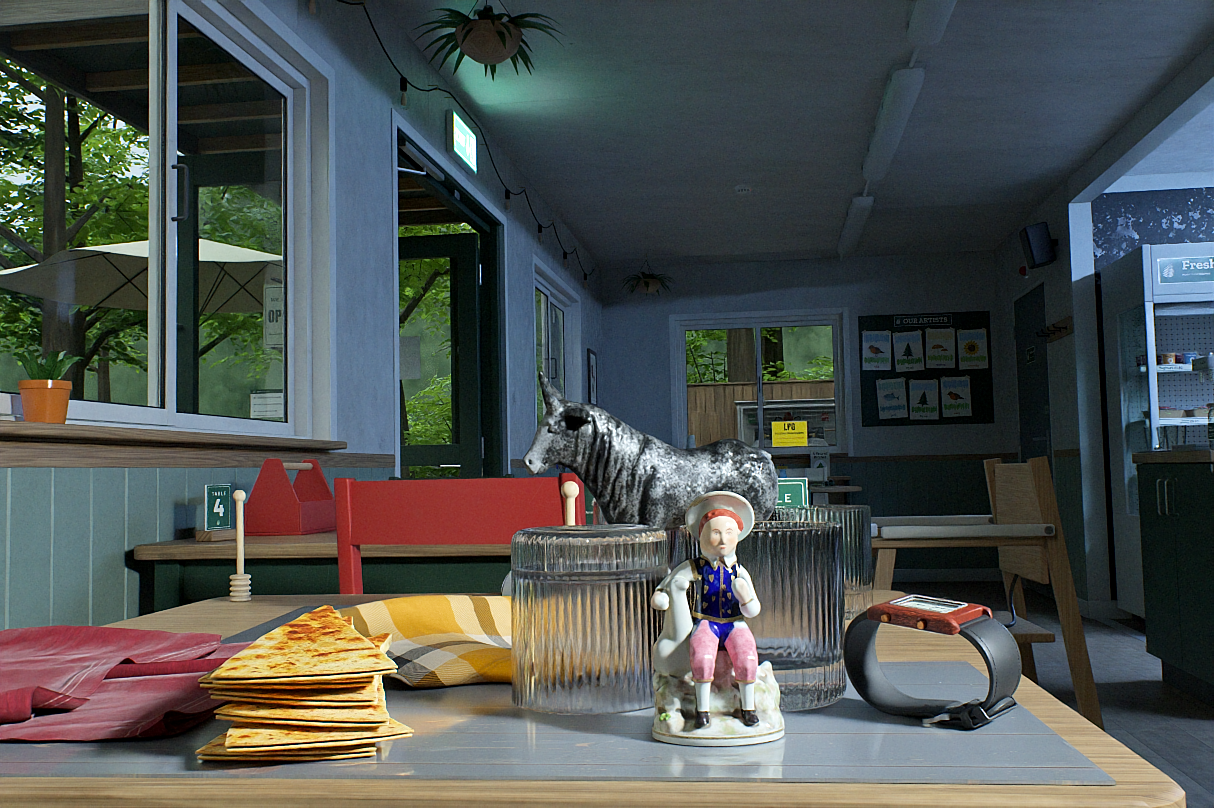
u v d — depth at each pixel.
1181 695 4.076
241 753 0.460
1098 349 6.198
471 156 4.739
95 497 2.060
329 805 0.423
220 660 0.647
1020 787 0.411
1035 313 7.101
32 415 1.886
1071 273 6.248
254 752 0.459
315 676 0.458
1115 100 4.928
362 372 3.460
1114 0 3.859
